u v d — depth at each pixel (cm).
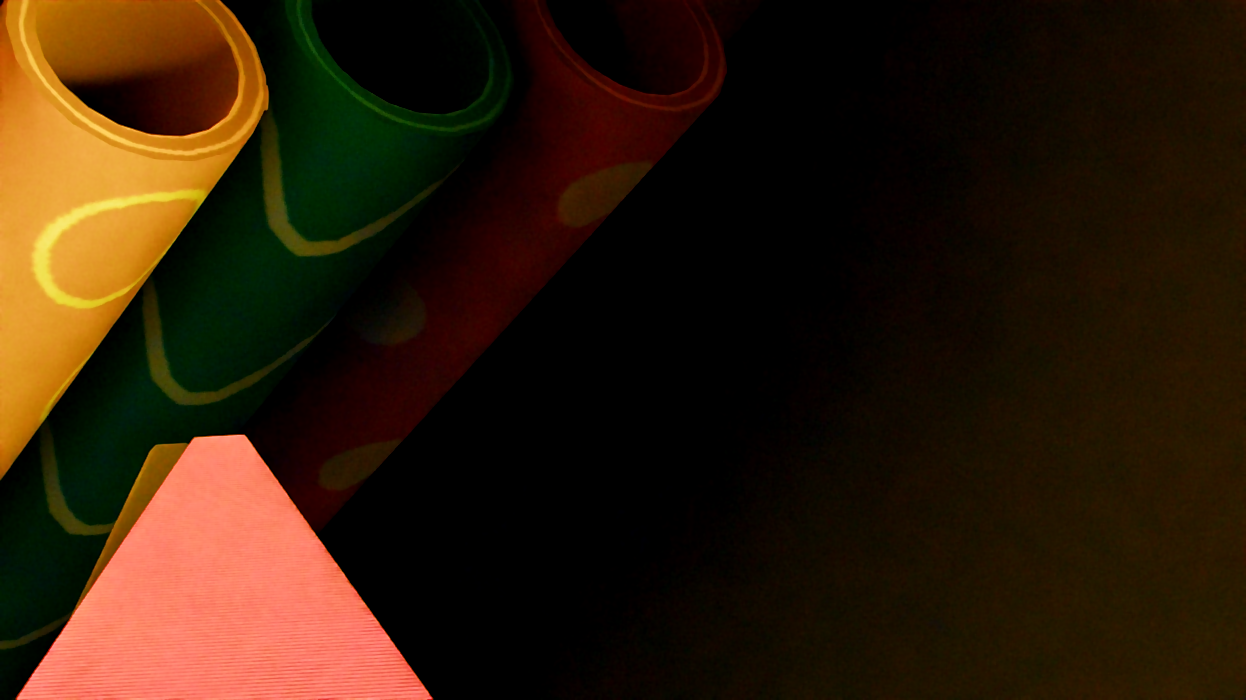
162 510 10.8
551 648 64.8
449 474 66.9
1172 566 50.9
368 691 8.3
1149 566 51.3
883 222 55.1
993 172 52.8
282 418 53.0
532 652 65.4
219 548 10.1
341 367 51.5
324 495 54.9
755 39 57.1
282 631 9.0
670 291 60.1
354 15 45.3
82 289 41.6
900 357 55.2
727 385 59.1
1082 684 52.8
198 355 46.8
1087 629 52.6
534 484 64.5
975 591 54.6
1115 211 50.7
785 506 58.3
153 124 43.0
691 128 58.9
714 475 59.8
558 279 62.8
